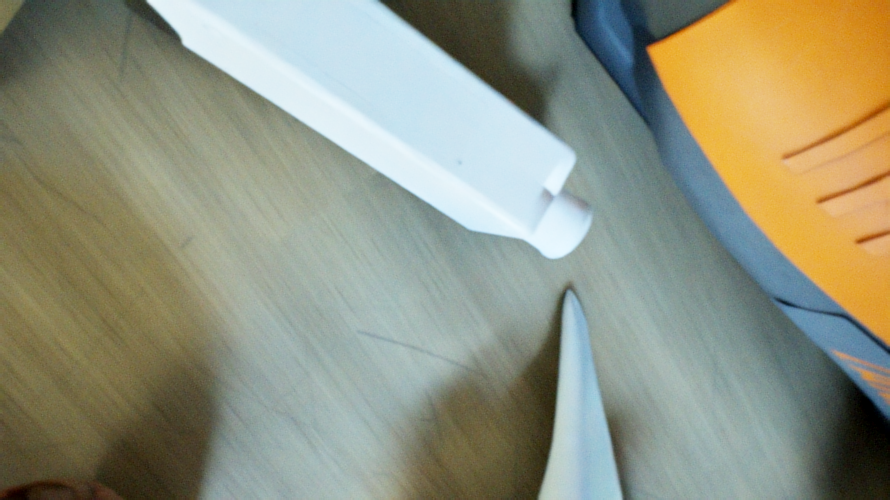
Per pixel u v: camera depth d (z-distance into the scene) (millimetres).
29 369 169
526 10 211
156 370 180
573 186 223
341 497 203
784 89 157
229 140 182
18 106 163
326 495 202
